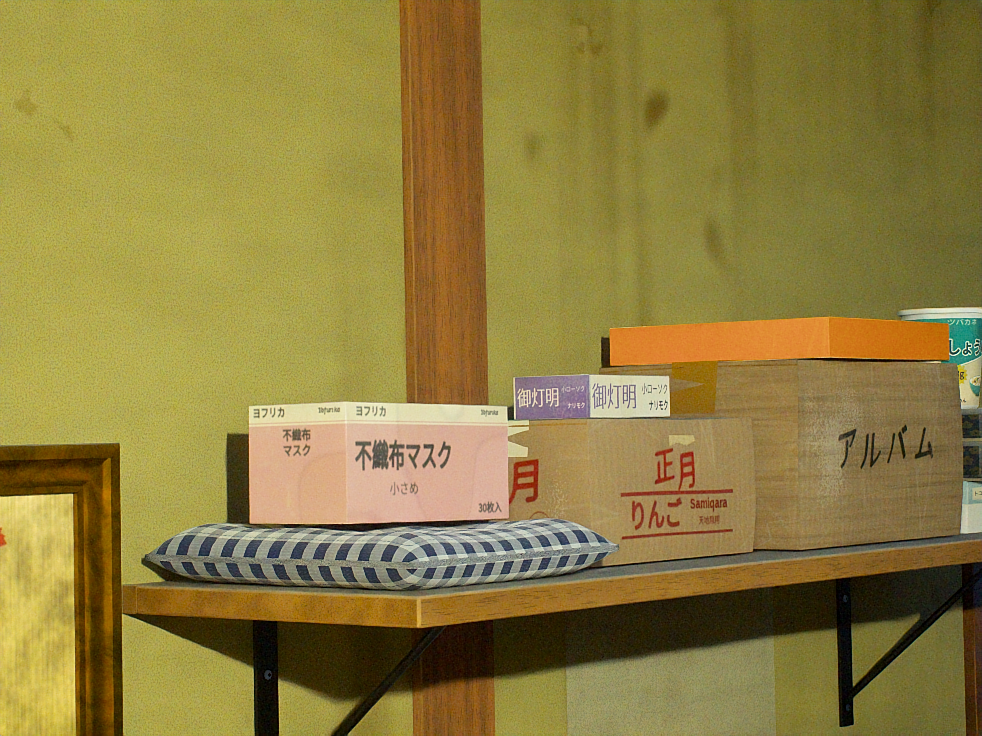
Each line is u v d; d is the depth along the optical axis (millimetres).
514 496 1874
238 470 1858
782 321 2072
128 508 1767
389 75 2015
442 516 1742
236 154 1869
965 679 2821
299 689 1903
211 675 1827
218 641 1834
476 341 2075
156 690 1782
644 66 2311
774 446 2034
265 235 1891
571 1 2221
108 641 1717
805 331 2057
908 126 2719
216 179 1850
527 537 1704
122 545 1761
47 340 1712
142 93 1793
